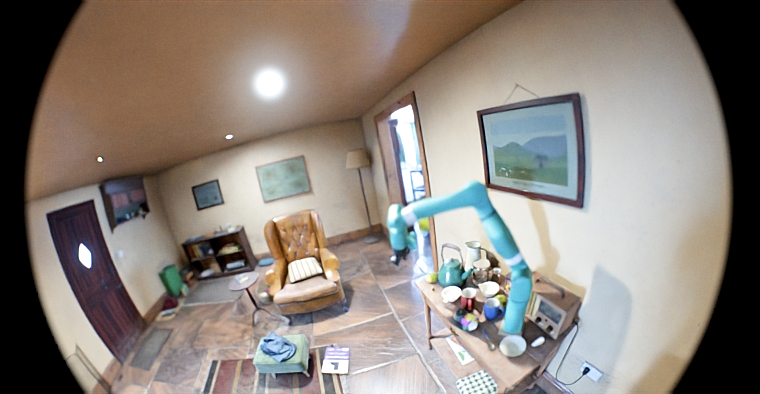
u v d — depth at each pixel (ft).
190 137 5.466
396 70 4.974
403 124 17.018
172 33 1.168
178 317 6.126
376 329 5.860
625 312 1.219
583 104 1.678
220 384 3.412
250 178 10.863
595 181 1.780
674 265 0.614
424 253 10.006
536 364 1.696
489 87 3.165
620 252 1.449
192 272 9.611
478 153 3.988
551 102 2.071
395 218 2.607
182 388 2.738
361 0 1.931
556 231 2.526
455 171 4.924
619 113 1.231
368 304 7.136
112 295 3.421
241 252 11.189
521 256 2.276
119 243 4.821
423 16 2.460
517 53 2.338
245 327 6.130
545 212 2.701
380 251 11.086
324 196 12.299
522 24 1.996
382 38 3.106
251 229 11.300
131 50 0.895
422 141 6.029
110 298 3.233
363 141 12.421
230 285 6.022
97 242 3.374
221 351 4.762
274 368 3.754
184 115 3.577
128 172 5.256
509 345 2.173
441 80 4.394
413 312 6.330
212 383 3.354
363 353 4.967
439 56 4.135
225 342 5.223
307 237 7.948
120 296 3.898
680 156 0.551
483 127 3.569
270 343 4.076
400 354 4.751
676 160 0.614
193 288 8.789
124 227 5.402
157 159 5.985
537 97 2.333
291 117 7.975
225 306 7.368
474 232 4.694
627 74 0.943
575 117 1.795
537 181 2.718
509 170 3.251
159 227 8.399
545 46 1.847
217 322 6.247
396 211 2.692
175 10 0.894
